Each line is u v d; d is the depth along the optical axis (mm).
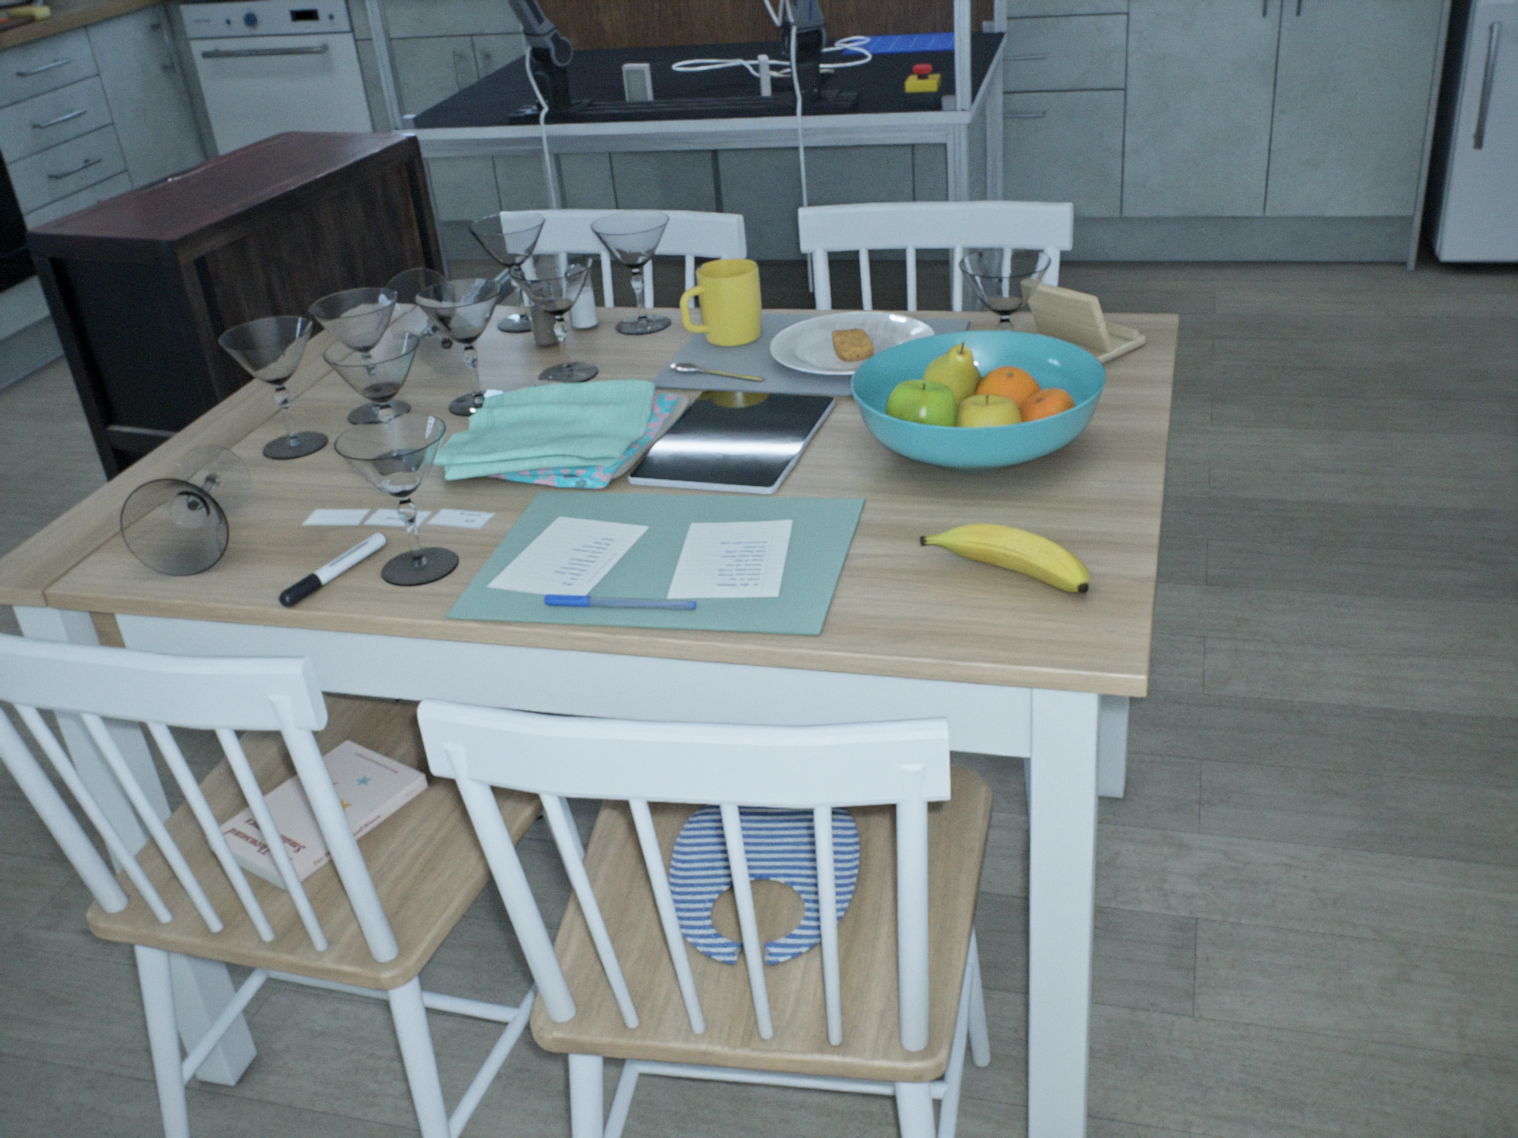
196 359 2420
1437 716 2350
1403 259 4166
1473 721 2331
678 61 3895
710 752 1069
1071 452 1588
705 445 1665
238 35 4692
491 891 2179
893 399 1532
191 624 1508
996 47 3696
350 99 4703
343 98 4708
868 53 3737
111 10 4460
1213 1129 1712
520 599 1406
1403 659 2493
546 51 3314
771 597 1370
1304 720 2370
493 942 2085
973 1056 1817
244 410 1901
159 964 1572
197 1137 1829
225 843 1376
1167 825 2179
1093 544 1411
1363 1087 1745
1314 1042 1809
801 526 1486
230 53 4668
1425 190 4347
